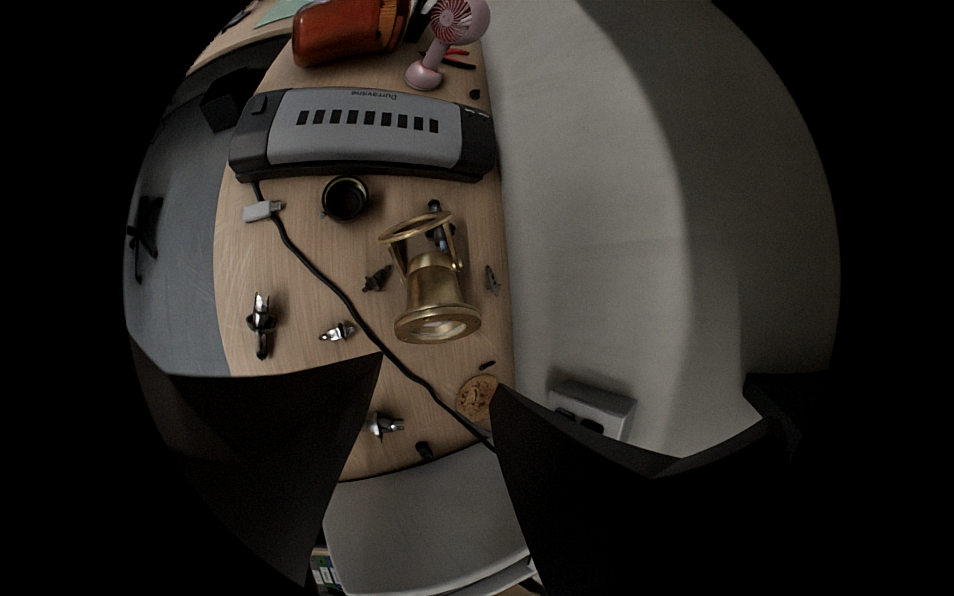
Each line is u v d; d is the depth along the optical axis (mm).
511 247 384
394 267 289
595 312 258
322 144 177
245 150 118
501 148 377
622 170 205
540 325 341
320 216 205
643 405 194
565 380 294
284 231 205
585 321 272
